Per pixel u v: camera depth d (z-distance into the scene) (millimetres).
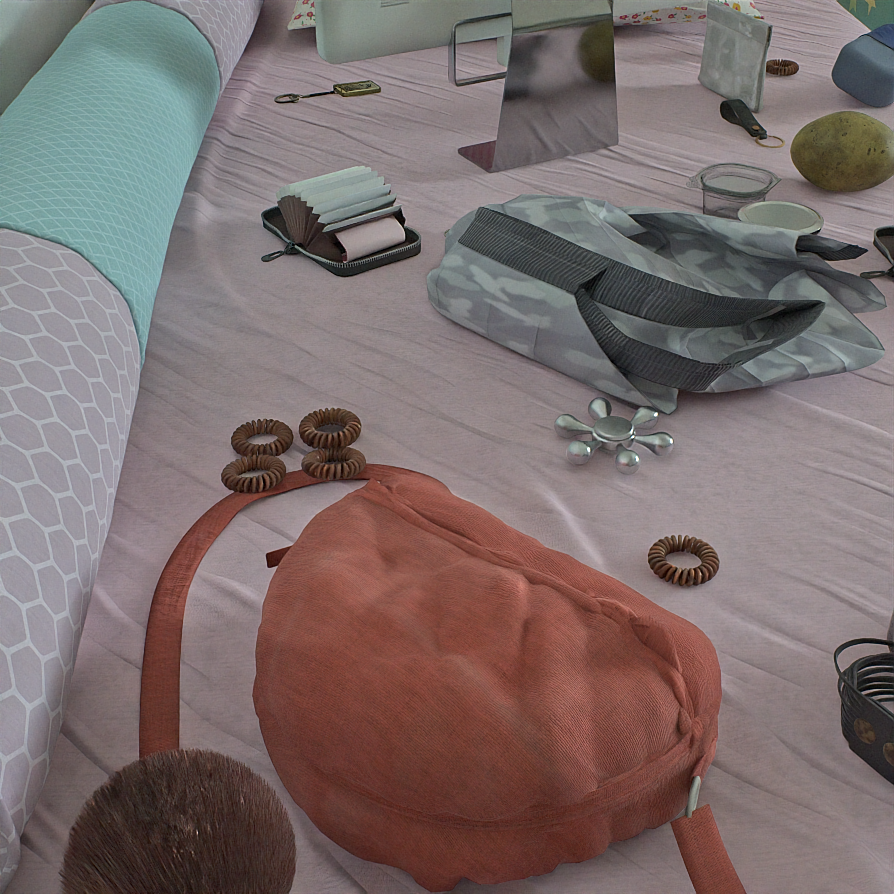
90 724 595
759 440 797
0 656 482
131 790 408
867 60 1287
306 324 930
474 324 894
